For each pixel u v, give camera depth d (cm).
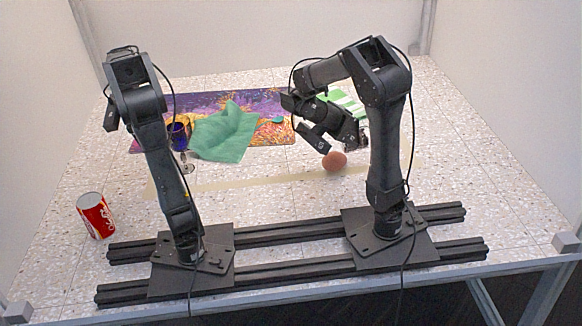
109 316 95.1
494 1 127.3
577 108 98.7
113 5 158.7
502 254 99.9
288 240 105.4
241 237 103.8
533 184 117.0
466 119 142.6
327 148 106.1
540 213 108.8
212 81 174.7
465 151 129.8
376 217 97.1
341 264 95.8
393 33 177.0
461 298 173.4
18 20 118.7
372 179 91.8
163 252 99.8
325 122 106.0
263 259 103.3
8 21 113.8
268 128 145.5
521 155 122.7
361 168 126.8
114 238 111.7
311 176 125.5
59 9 144.8
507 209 110.6
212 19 165.7
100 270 103.9
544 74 108.8
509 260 98.5
